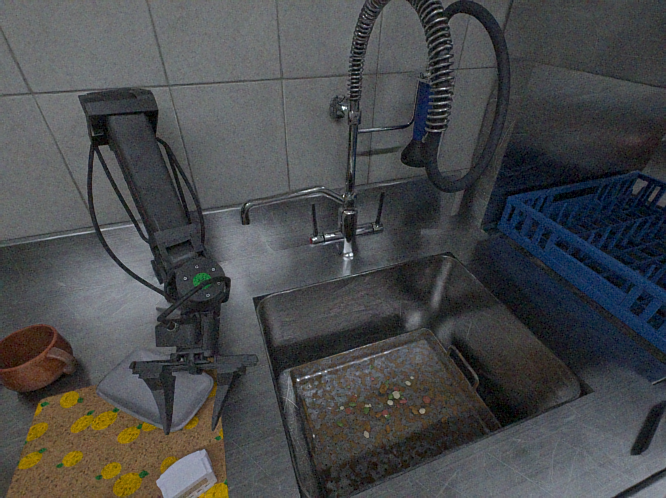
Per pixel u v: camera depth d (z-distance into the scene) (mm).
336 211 838
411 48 697
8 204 612
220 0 548
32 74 522
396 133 800
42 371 521
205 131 654
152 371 453
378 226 822
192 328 408
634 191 1132
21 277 668
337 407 794
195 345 465
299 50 629
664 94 881
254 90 642
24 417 511
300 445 736
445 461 471
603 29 548
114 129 457
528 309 700
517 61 727
